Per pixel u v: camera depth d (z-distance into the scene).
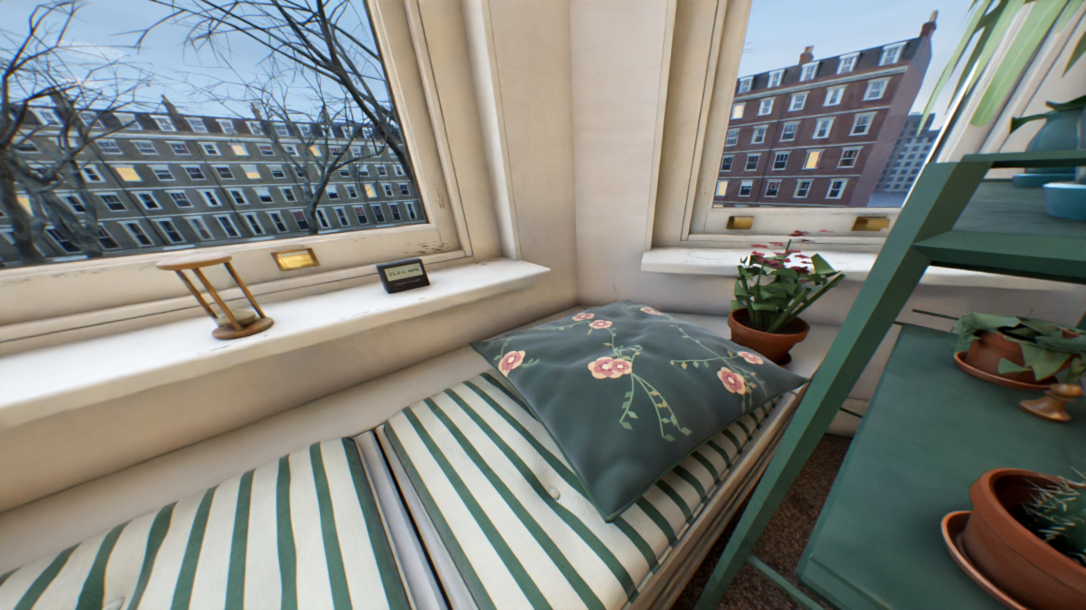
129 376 0.306
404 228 0.586
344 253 0.535
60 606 0.238
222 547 0.271
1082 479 0.251
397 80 0.494
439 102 0.524
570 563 0.259
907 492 0.245
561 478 0.335
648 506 0.298
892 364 0.404
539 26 0.519
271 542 0.274
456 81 0.524
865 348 0.115
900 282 0.101
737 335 0.555
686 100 0.612
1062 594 0.159
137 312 0.398
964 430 0.300
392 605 0.240
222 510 0.304
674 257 0.664
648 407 0.324
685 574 0.495
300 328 0.389
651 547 0.272
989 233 0.086
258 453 0.414
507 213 0.624
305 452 0.369
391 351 0.569
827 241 0.678
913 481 0.253
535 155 0.604
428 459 0.358
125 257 0.395
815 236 0.684
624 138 0.622
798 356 0.592
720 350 0.407
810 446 0.146
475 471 0.336
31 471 0.352
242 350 0.353
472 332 0.668
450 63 0.509
